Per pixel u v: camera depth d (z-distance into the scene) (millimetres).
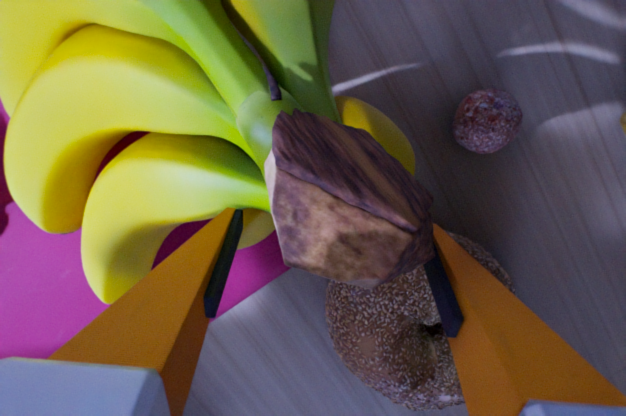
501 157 218
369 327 194
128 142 218
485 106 182
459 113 192
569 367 59
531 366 58
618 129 213
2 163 223
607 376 259
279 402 269
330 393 267
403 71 206
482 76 206
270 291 245
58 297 248
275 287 244
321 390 266
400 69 205
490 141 187
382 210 63
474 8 197
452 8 197
